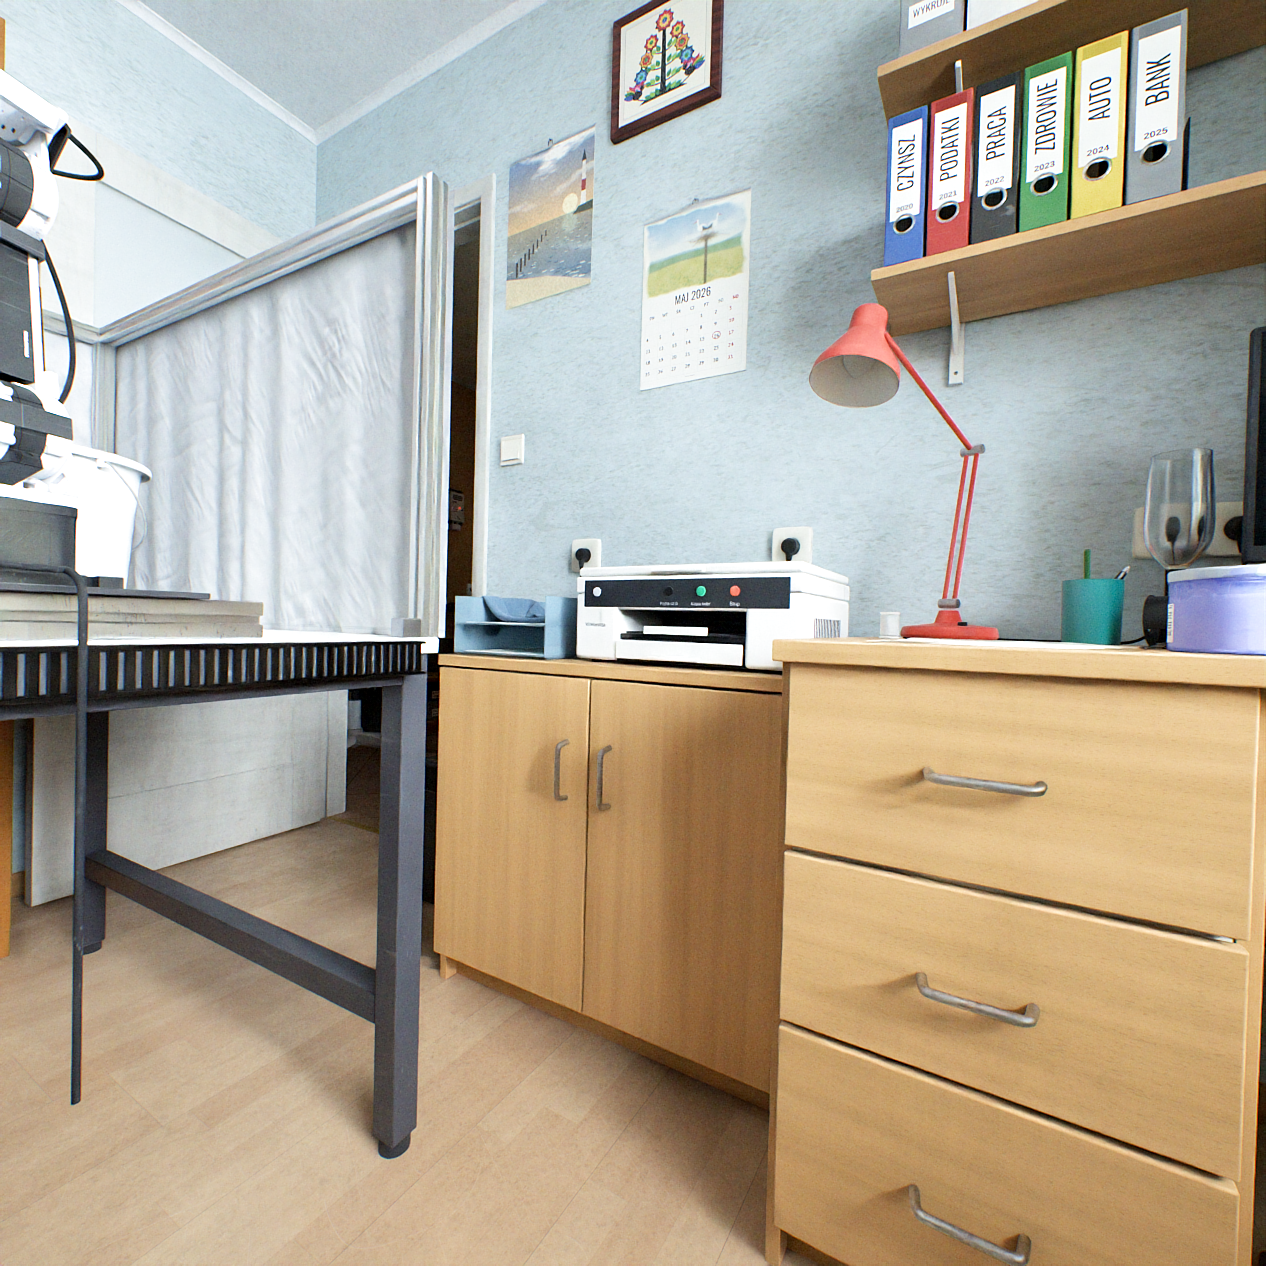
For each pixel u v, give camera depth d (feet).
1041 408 3.614
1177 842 1.701
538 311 5.554
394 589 3.041
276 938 3.259
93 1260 2.298
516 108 5.693
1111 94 2.818
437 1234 2.430
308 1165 2.719
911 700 2.047
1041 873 1.861
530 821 3.688
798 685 2.240
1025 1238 1.866
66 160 5.004
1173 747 1.706
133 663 1.730
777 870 2.338
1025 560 3.653
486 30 5.844
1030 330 3.643
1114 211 2.813
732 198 4.594
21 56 5.089
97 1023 3.615
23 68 5.101
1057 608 3.572
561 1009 3.763
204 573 3.875
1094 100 2.850
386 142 6.635
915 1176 2.037
